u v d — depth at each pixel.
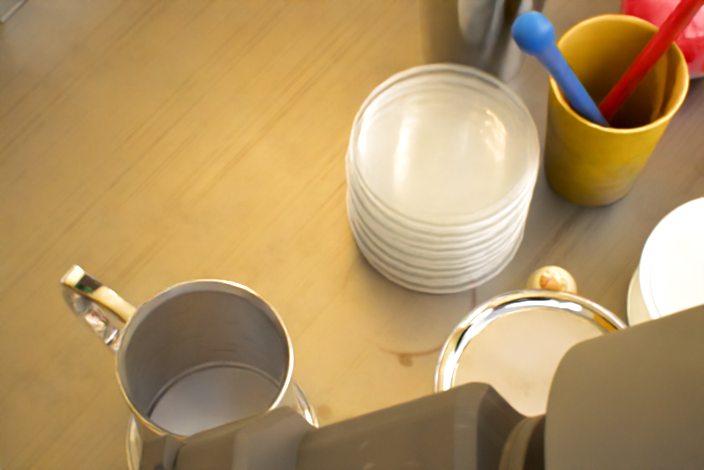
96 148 0.917
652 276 0.817
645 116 0.880
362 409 0.850
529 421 0.309
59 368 0.859
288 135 0.921
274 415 0.313
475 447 0.292
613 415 0.274
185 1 0.961
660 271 0.815
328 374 0.858
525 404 0.722
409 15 0.957
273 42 0.948
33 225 0.896
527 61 0.943
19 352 0.863
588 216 0.899
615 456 0.269
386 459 0.299
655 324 0.293
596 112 0.819
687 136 0.921
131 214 0.899
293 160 0.914
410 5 0.960
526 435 0.302
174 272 0.884
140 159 0.914
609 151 0.826
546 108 0.929
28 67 0.941
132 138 0.920
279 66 0.941
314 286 0.880
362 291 0.879
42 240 0.892
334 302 0.876
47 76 0.938
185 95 0.933
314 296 0.878
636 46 0.847
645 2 0.888
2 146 0.918
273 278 0.882
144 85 0.936
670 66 0.833
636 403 0.273
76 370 0.859
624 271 0.884
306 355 0.863
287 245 0.891
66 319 0.872
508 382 0.727
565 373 0.291
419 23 0.954
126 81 0.937
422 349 0.864
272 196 0.904
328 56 0.944
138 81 0.937
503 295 0.740
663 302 0.808
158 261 0.887
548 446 0.278
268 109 0.929
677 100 0.812
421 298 0.877
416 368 0.860
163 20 0.955
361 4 0.960
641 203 0.903
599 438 0.273
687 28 0.881
